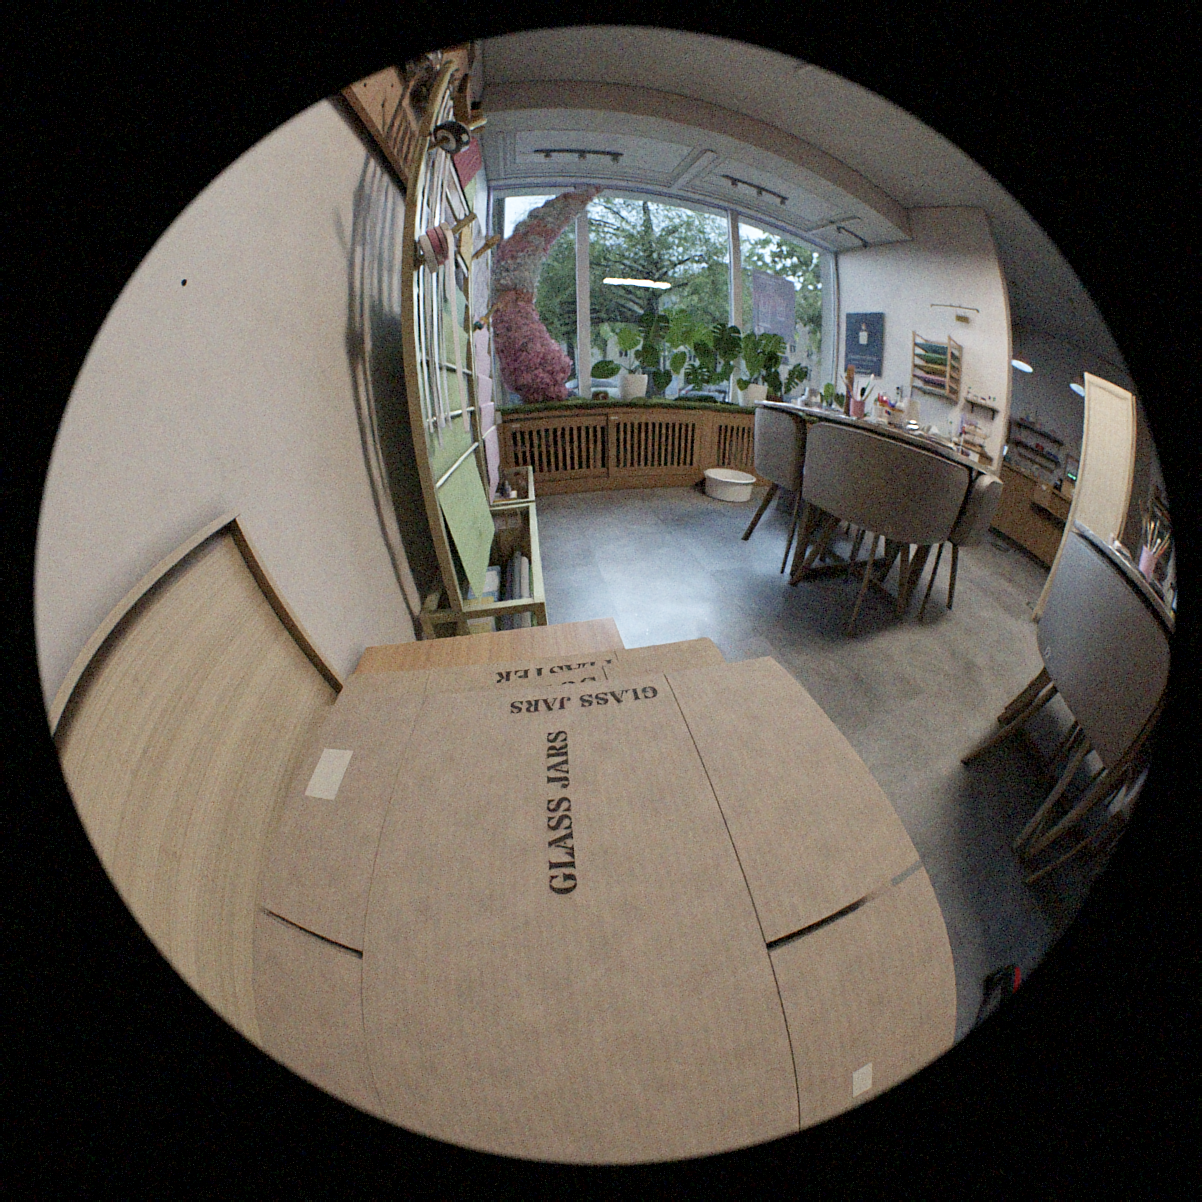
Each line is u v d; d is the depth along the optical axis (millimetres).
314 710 266
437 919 117
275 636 262
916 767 618
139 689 75
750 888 127
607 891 137
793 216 1717
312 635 369
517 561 1284
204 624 165
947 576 1489
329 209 176
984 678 805
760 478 2761
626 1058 53
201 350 107
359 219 272
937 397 1908
